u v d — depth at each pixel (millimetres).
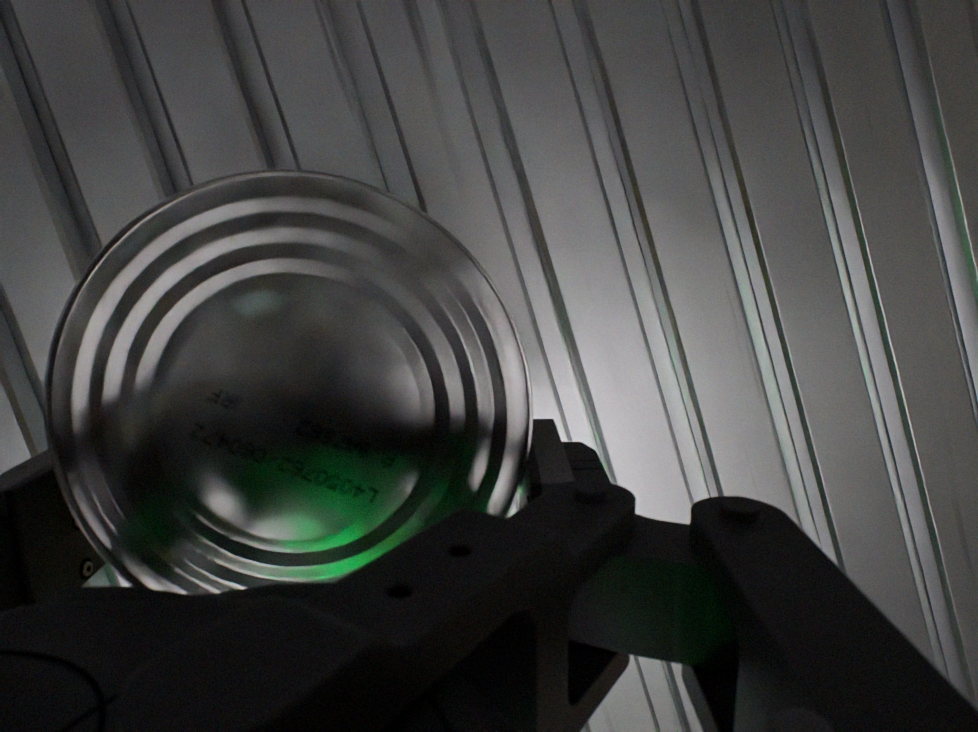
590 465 120
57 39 197
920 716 53
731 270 212
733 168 210
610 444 216
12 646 64
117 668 61
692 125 206
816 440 218
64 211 207
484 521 75
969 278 217
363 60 212
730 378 215
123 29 208
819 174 221
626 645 91
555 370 225
